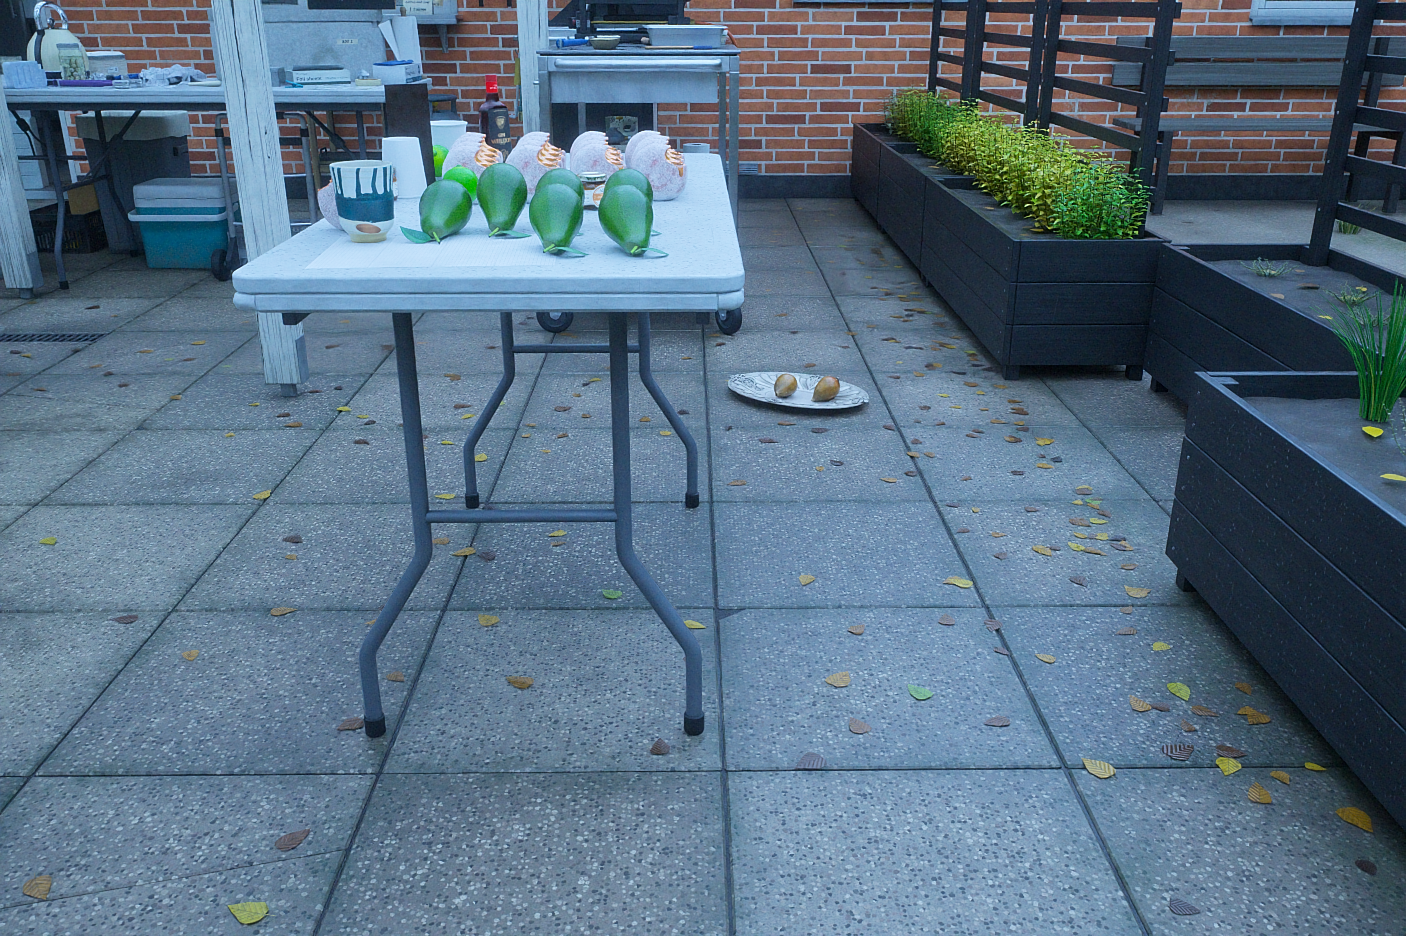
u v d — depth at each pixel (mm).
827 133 6662
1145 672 1987
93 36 6419
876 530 2521
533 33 4121
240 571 2333
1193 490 2159
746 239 5610
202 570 2341
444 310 1408
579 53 3654
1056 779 1713
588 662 2015
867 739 1806
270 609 2191
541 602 2216
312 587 2270
